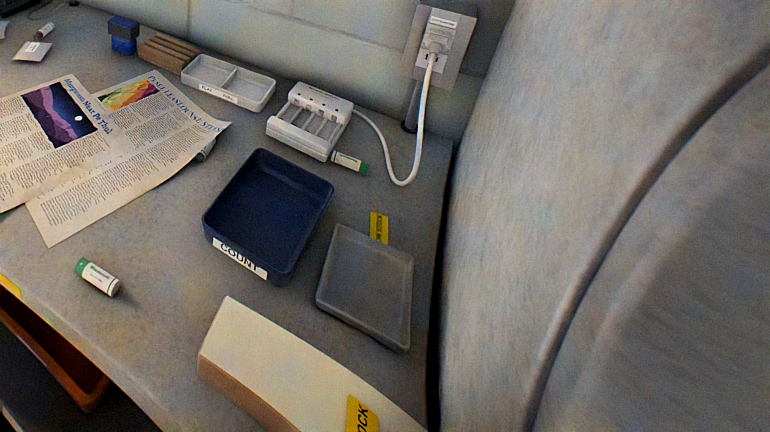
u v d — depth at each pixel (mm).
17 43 875
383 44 709
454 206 566
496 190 380
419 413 410
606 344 202
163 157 633
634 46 221
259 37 825
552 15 376
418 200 596
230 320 425
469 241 426
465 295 391
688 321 185
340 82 772
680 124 179
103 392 706
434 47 580
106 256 505
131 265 497
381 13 693
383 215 572
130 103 731
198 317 454
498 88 512
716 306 180
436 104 700
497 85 524
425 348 448
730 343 183
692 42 186
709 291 179
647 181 190
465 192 519
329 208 576
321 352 407
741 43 168
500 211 350
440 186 619
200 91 769
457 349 383
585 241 214
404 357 439
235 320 425
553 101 303
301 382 389
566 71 296
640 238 186
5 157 620
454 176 643
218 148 655
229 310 432
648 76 202
